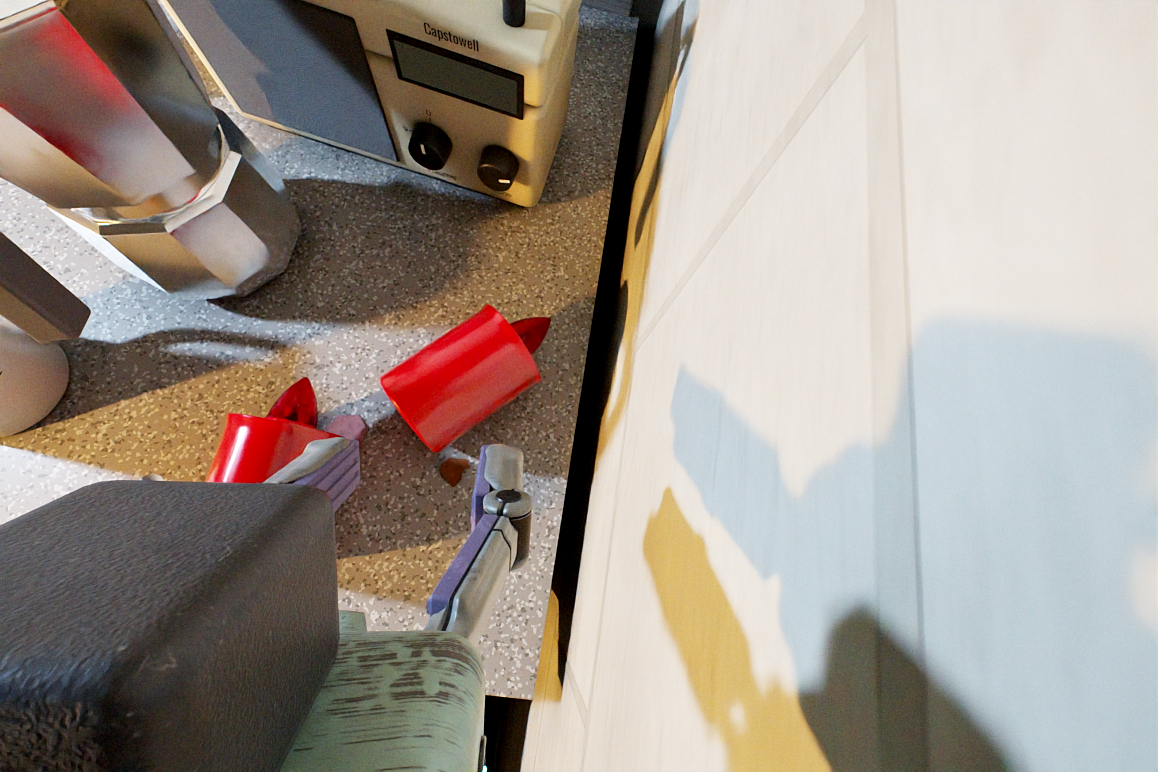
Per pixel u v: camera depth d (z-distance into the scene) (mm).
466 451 343
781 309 111
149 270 289
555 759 302
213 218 277
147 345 329
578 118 432
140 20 199
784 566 91
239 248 302
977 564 54
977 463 56
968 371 60
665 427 190
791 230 113
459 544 327
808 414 93
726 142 177
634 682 170
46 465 302
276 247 324
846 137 97
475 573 85
